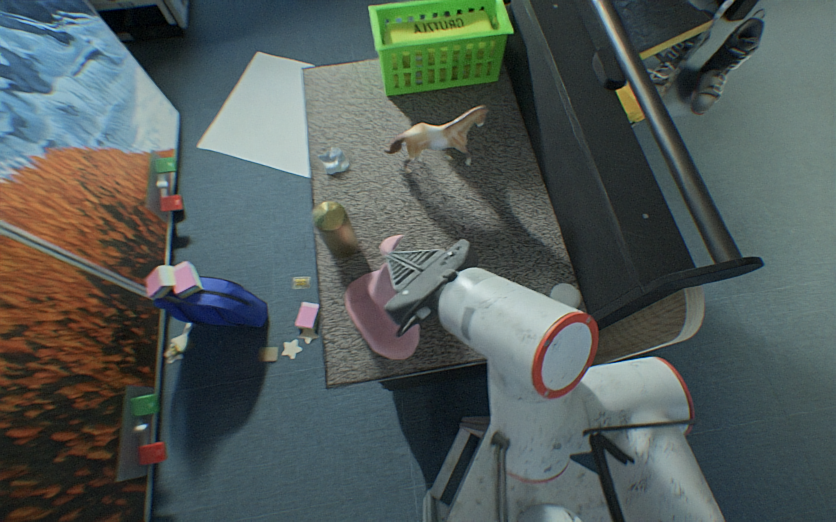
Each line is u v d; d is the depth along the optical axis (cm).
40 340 106.2
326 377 76.8
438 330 79.6
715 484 146.1
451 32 94.1
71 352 115.2
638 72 69.7
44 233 112.6
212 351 165.8
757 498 144.3
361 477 147.9
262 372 162.4
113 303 134.8
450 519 78.4
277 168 199.2
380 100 101.9
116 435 127.0
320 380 161.0
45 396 105.1
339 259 85.5
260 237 185.3
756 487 145.6
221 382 161.1
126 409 132.8
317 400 158.2
